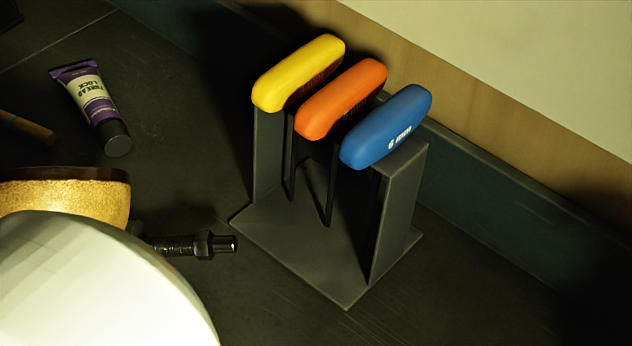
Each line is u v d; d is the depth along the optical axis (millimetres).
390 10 642
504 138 689
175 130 820
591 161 643
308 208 759
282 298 697
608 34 530
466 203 736
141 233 705
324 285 703
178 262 714
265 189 760
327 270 714
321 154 812
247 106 850
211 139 815
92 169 603
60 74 854
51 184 586
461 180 725
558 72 571
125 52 893
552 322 699
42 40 897
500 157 703
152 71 876
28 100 834
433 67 698
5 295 225
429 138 722
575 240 674
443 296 709
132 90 854
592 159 641
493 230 732
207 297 692
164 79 869
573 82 567
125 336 232
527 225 701
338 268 716
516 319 699
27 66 867
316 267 715
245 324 677
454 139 709
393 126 600
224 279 705
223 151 805
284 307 691
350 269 717
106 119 821
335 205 764
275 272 714
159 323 242
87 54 887
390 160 618
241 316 682
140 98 847
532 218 693
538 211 684
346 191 776
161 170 783
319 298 699
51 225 251
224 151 805
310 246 730
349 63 764
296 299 697
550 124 649
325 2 741
